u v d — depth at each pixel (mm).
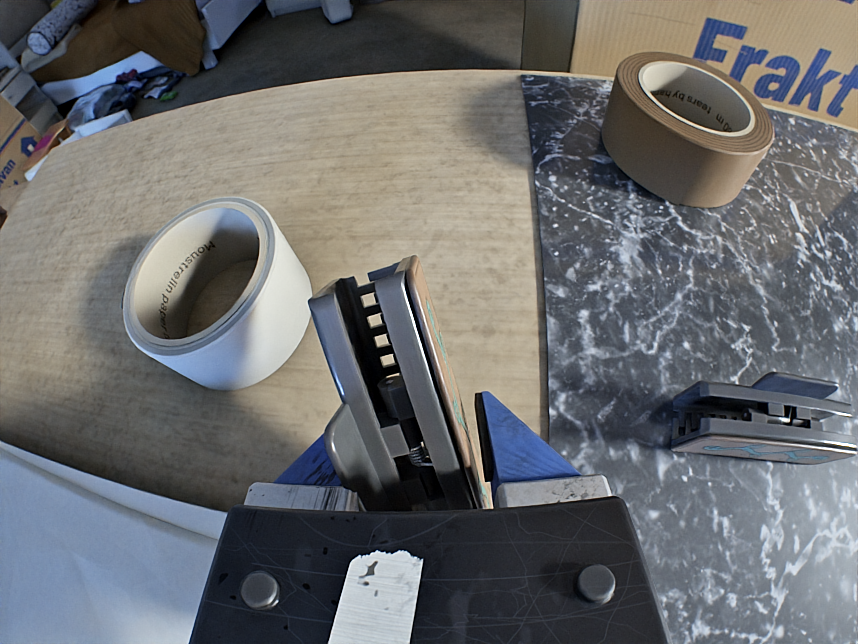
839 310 182
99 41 1582
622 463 168
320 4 2056
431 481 106
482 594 51
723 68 377
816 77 339
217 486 183
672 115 192
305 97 314
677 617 134
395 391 96
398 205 246
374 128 282
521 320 206
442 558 56
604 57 408
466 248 227
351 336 113
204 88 1775
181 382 210
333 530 60
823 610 118
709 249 210
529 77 293
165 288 205
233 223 207
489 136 266
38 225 303
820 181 226
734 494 153
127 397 209
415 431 102
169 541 146
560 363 192
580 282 209
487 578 53
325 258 234
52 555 143
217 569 53
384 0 1971
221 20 1704
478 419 115
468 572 54
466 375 196
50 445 200
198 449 192
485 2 1869
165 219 270
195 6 1508
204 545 145
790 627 119
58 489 159
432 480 107
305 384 203
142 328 168
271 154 284
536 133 261
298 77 1665
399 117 285
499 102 283
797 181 228
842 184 224
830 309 184
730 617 129
